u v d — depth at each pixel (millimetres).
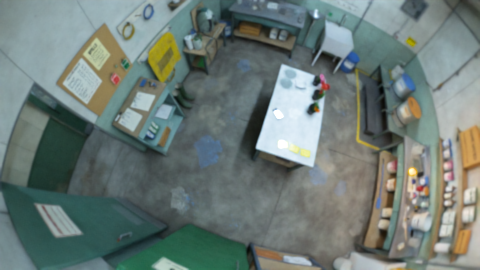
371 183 2271
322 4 2315
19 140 1049
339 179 2331
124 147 2519
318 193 2265
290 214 2163
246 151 2520
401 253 1057
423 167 1476
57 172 1886
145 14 1484
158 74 2085
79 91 1070
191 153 2504
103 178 2297
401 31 1841
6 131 399
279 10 2577
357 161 2430
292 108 1870
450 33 921
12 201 345
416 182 1407
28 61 489
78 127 2253
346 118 2731
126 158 2449
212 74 3053
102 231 1011
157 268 748
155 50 1834
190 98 2788
